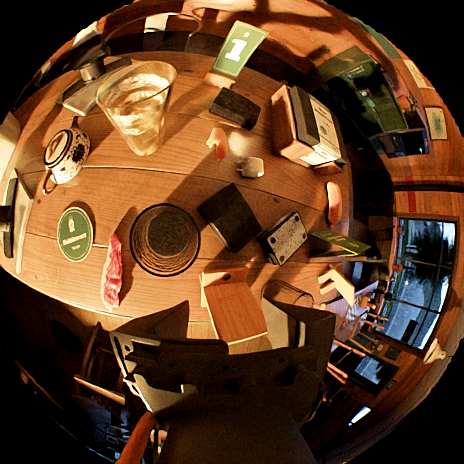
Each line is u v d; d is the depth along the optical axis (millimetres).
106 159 186
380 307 1801
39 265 132
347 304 1082
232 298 225
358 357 1974
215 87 235
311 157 294
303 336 60
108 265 199
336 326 1065
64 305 813
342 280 318
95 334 818
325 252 385
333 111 1165
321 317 62
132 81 87
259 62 773
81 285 184
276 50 556
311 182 345
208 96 234
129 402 1025
